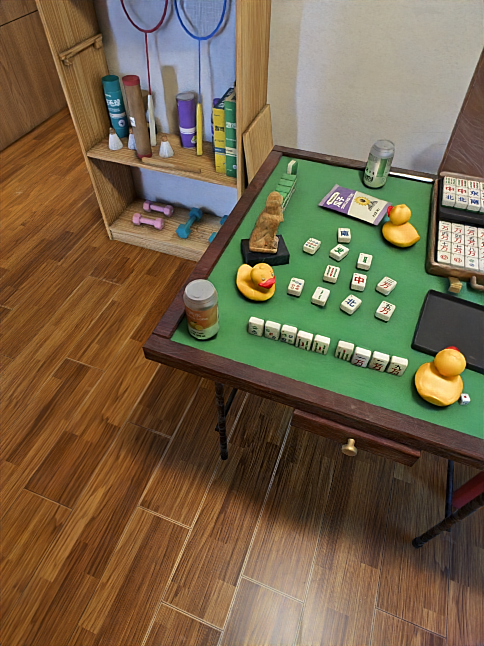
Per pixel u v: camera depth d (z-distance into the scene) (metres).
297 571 1.245
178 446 1.492
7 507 1.358
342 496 1.384
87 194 2.501
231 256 1.015
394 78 1.485
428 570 1.248
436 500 1.377
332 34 1.455
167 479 1.417
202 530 1.315
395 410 0.750
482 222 1.037
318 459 1.464
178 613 1.178
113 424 1.546
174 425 1.544
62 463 1.451
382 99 1.547
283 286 0.950
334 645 1.134
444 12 1.307
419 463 1.456
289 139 1.789
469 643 1.139
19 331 1.826
